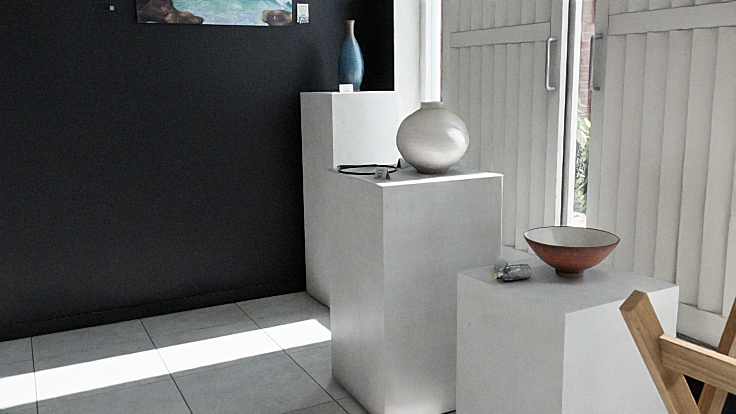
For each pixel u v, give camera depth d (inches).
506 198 100.38
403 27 124.21
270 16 122.67
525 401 62.18
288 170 129.71
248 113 124.29
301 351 104.92
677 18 72.06
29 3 105.20
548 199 92.35
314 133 121.49
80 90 110.49
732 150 68.64
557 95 88.94
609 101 81.44
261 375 96.59
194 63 118.37
